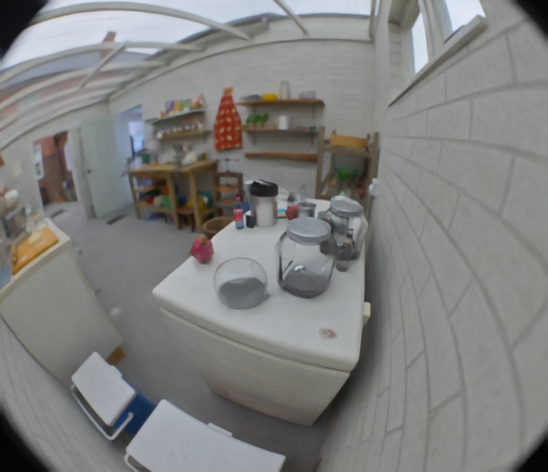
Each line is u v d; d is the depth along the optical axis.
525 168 0.088
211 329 0.479
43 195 4.394
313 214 0.836
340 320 0.462
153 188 2.824
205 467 0.352
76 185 2.669
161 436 0.422
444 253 0.267
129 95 2.556
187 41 1.706
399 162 0.658
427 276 0.319
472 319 0.154
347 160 2.134
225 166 2.655
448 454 0.068
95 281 1.608
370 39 1.349
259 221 0.879
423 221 0.385
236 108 2.230
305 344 0.405
